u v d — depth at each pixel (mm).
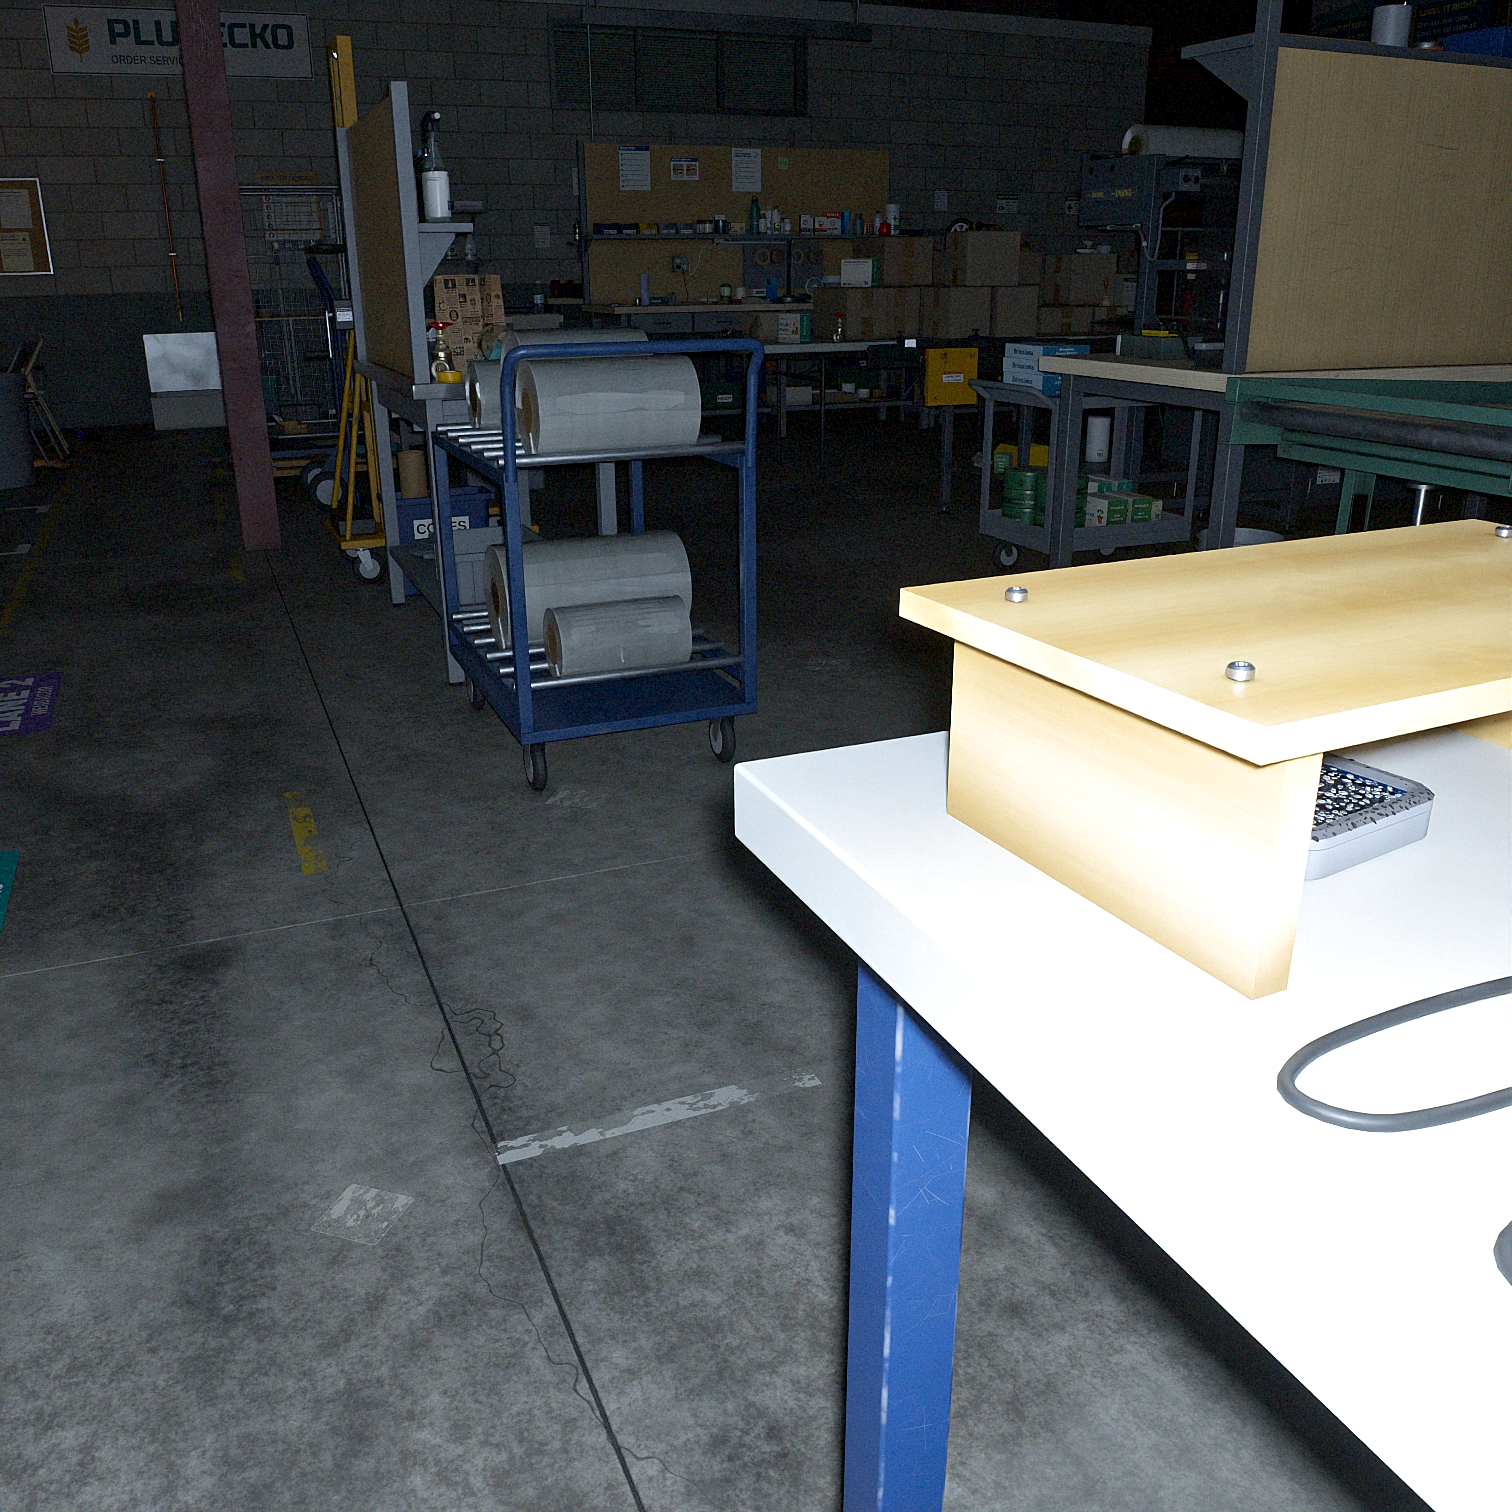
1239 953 438
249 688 3821
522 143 11165
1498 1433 277
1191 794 447
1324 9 14546
